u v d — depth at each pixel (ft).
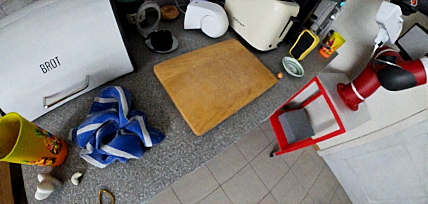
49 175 0.577
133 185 0.754
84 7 0.705
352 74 2.711
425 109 1.386
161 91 1.108
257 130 4.474
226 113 1.051
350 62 2.646
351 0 2.007
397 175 2.163
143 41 1.348
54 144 0.619
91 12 0.731
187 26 1.511
